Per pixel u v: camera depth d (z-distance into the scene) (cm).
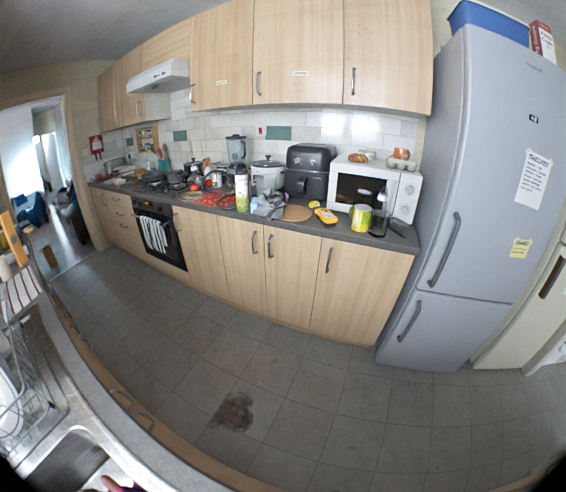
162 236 142.7
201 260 140.4
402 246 78.9
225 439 71.1
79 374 25.5
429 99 73.9
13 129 183.4
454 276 70.1
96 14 65.3
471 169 53.7
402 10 58.1
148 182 161.7
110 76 142.4
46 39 53.9
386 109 89.0
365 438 70.0
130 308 145.7
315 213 105.7
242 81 104.3
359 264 93.8
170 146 185.0
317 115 125.8
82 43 93.2
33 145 248.5
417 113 80.6
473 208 58.0
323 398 95.5
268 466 59.0
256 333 139.1
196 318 147.1
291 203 117.5
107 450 13.8
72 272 171.1
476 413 60.9
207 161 144.9
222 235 120.9
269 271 117.9
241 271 127.6
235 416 84.3
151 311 147.0
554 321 50.0
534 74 26.7
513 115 38.7
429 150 91.3
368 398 92.3
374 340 110.2
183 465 16.8
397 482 41.2
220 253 128.5
